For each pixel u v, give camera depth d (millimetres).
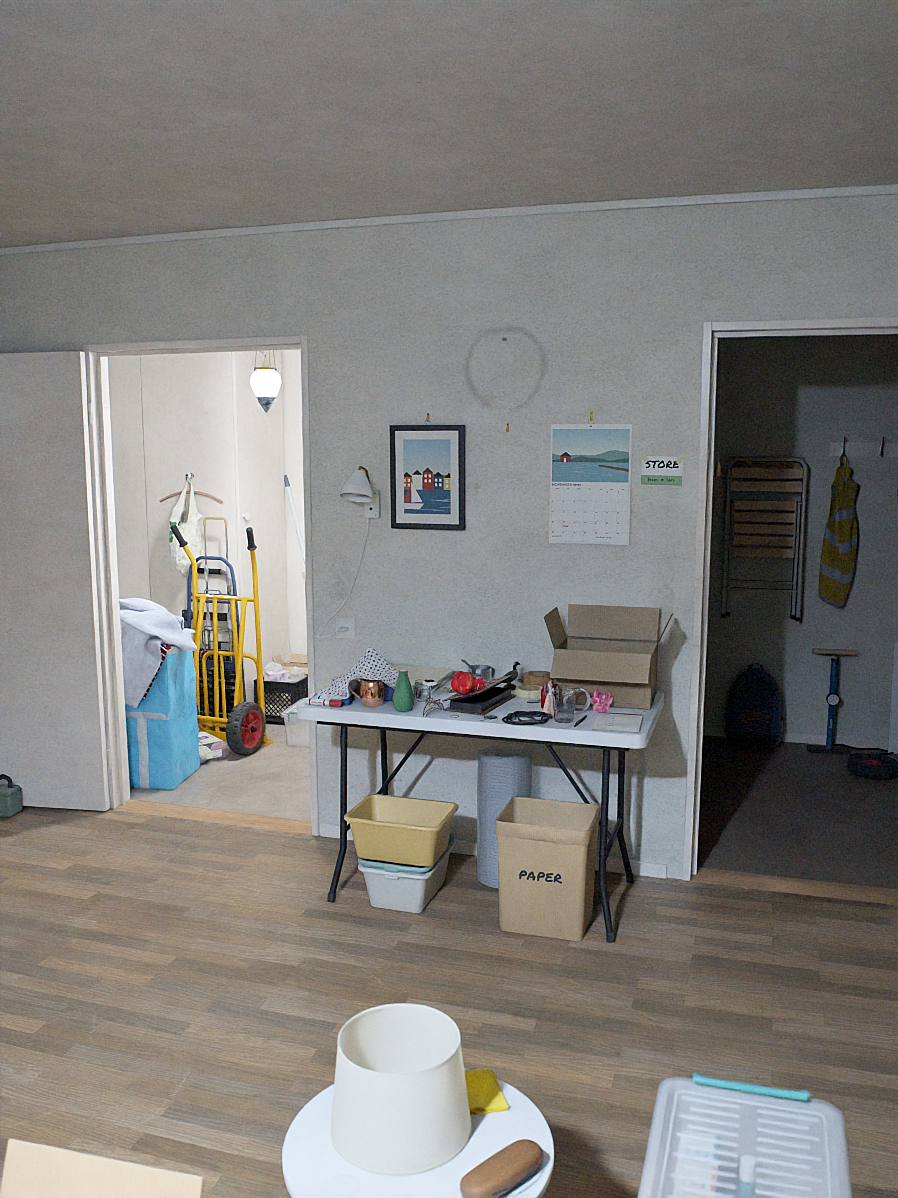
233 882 3822
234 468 5734
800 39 2088
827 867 3942
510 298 3709
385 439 3937
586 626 3742
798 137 2775
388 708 3499
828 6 1922
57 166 3057
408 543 3974
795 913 3555
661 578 3700
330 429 4000
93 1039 2792
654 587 3713
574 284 3633
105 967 3186
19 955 3253
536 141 2840
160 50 2153
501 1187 1520
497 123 2678
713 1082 1678
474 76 2327
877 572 5354
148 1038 2801
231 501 5770
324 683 4178
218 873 3902
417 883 3531
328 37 2095
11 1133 2393
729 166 3083
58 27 2019
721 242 3462
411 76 2327
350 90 2420
